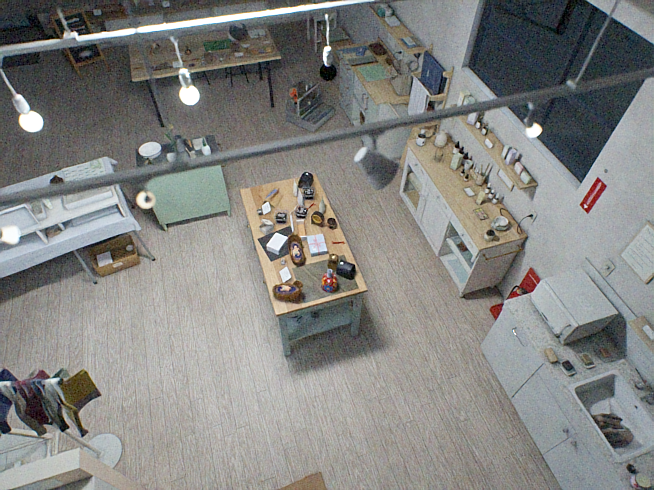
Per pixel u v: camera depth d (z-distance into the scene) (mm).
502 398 3662
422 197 4356
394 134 5191
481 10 3639
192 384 3706
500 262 3908
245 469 3310
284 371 3785
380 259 4534
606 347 3012
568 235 3239
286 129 5838
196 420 3526
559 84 3087
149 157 4203
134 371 3770
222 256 4535
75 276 4363
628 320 2893
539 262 3626
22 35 7081
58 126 5823
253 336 3984
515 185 3416
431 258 4549
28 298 4202
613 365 2947
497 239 3647
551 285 2993
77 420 2441
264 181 5224
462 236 3838
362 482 3265
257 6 7287
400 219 4877
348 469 3318
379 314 4138
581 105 2937
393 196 5095
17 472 2275
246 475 3285
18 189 4084
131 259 4358
